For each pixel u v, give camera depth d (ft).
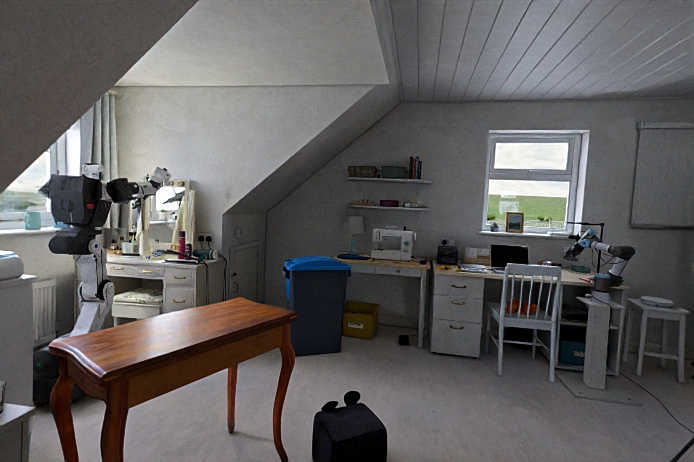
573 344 10.243
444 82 10.516
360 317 11.723
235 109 10.486
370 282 13.221
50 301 9.592
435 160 12.569
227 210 10.738
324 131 10.238
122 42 3.902
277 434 5.994
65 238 7.546
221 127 10.595
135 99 11.042
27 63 3.485
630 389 9.332
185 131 10.808
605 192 11.688
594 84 10.281
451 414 7.769
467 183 12.421
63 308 10.315
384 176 12.315
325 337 10.431
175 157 10.914
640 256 11.615
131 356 4.159
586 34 7.419
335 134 11.102
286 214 13.659
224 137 10.596
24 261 9.253
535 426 7.517
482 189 12.344
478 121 12.249
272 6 6.057
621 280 9.215
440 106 12.443
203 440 6.629
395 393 8.496
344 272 10.425
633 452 6.916
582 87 10.555
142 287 11.238
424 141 12.601
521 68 9.276
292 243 13.679
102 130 10.535
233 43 7.580
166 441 6.576
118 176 11.255
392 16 6.973
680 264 11.436
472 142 12.320
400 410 7.819
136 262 9.668
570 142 12.313
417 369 9.770
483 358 10.691
